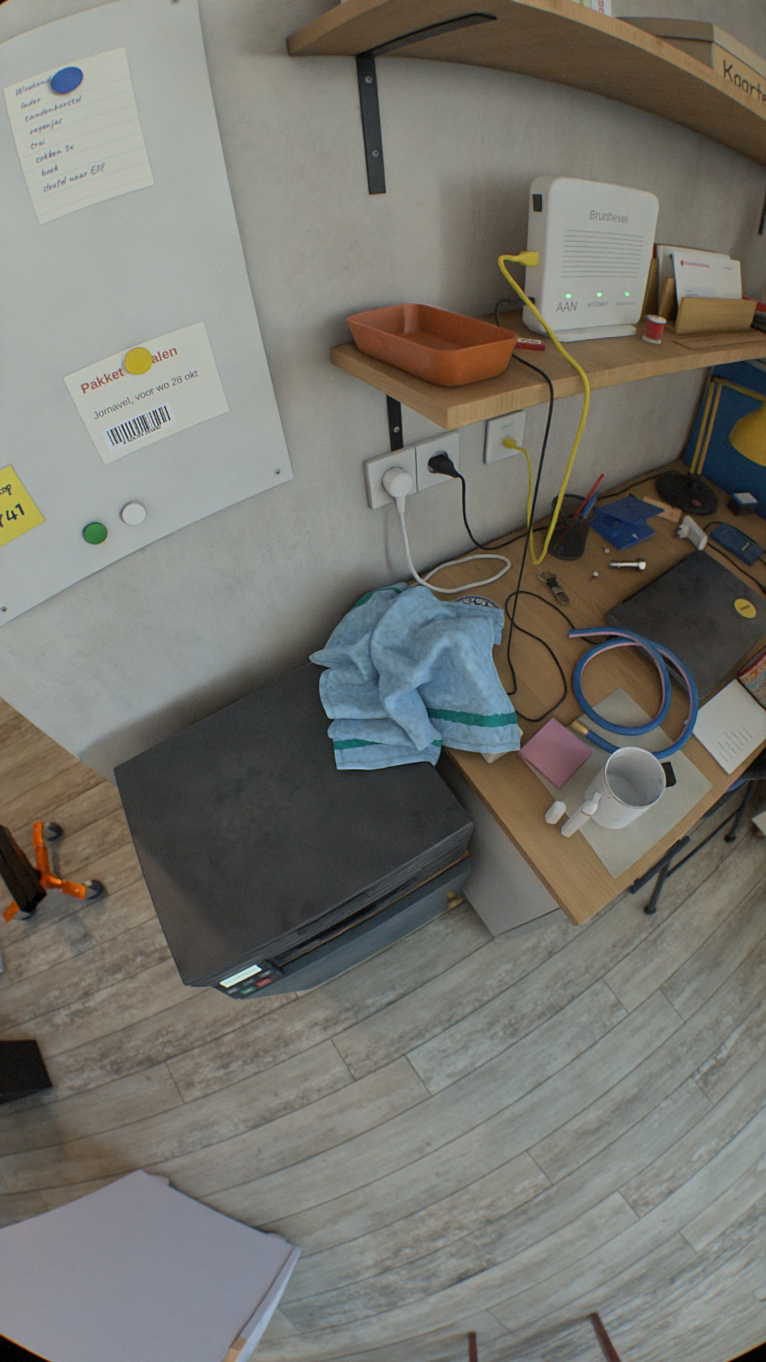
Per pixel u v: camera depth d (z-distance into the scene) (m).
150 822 0.608
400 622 0.658
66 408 0.367
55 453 0.390
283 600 0.735
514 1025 0.993
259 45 0.192
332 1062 0.969
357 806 0.608
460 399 0.372
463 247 0.451
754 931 1.029
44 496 0.413
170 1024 1.023
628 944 1.075
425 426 0.635
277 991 0.747
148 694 0.712
